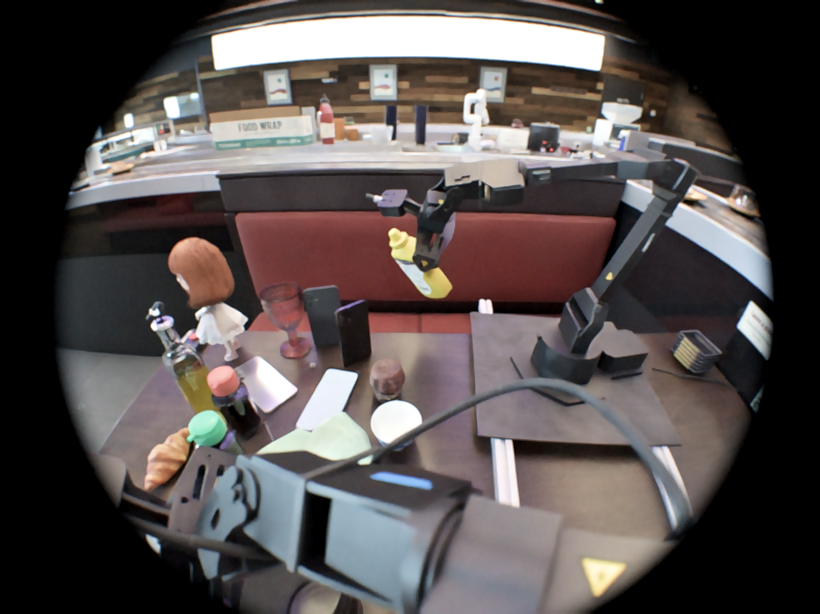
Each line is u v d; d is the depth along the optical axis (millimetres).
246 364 705
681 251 845
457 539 99
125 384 1559
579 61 4782
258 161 1336
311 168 1053
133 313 1572
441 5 3964
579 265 1212
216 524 156
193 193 1212
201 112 6257
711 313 738
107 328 1638
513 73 5004
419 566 90
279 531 126
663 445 499
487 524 103
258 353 750
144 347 1716
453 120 5470
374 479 139
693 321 801
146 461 496
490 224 1129
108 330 1647
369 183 1080
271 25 4484
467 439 564
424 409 620
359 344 708
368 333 711
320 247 1179
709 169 1348
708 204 881
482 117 3197
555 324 663
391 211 541
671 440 504
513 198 448
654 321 967
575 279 1249
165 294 1499
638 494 461
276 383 660
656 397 589
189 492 205
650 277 985
